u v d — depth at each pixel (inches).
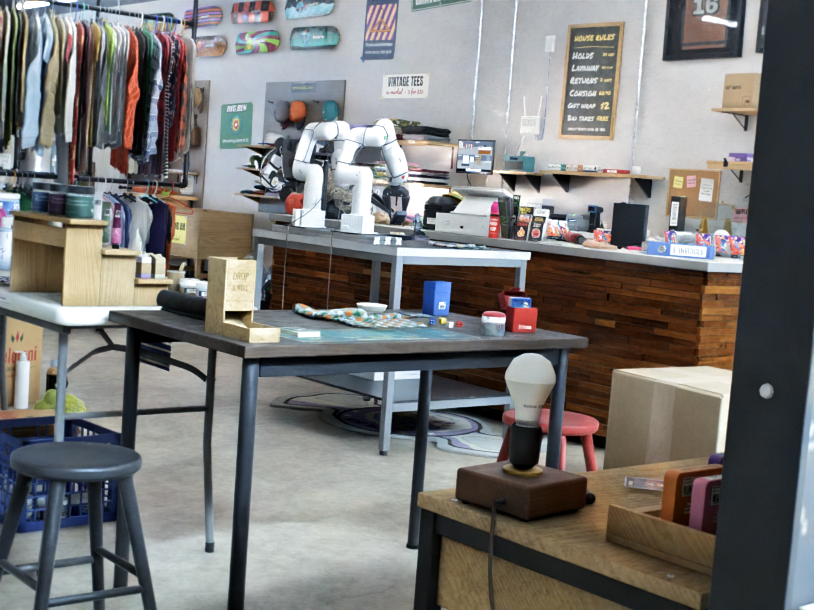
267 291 379.23
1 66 313.41
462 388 227.06
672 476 52.74
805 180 42.77
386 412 207.44
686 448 167.89
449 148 410.61
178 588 133.94
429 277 258.83
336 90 456.71
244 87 505.08
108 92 321.78
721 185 328.90
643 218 243.08
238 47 503.63
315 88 466.65
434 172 405.06
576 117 367.37
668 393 170.48
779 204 43.56
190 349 317.29
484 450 216.16
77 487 172.84
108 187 566.68
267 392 261.73
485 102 397.51
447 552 60.17
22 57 307.22
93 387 252.20
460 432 230.88
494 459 211.83
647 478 67.54
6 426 160.28
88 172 390.58
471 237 248.04
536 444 58.45
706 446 165.14
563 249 229.18
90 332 335.51
